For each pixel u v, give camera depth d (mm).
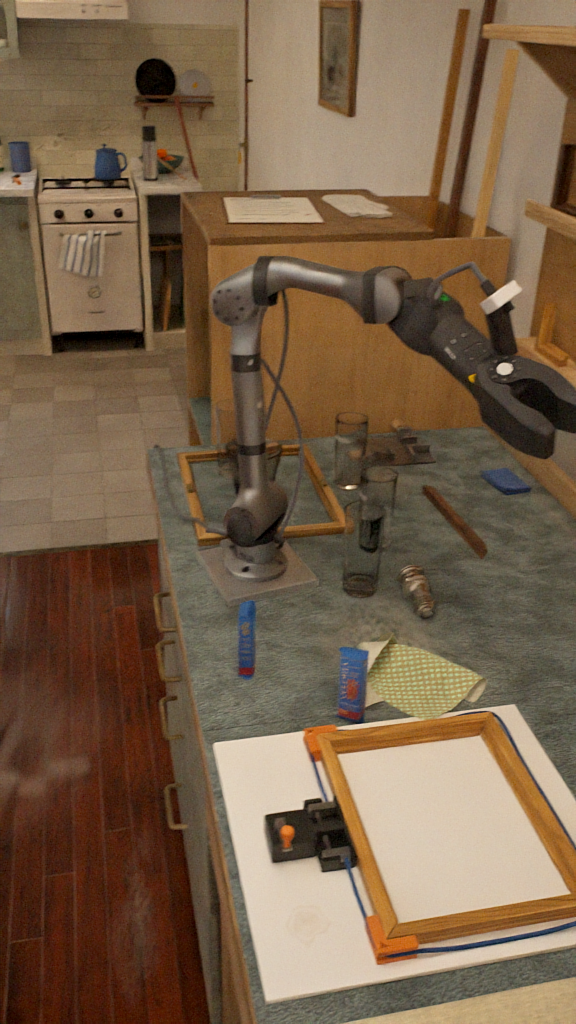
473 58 2123
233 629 1416
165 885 2024
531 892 999
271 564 1518
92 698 2560
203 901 1559
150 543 3294
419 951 922
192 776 1573
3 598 2977
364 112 2942
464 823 1081
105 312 4947
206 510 1746
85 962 1858
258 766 1155
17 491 3623
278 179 4272
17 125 4945
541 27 1436
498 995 899
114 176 4798
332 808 1077
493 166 1982
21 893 1998
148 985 1818
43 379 4691
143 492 3637
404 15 2529
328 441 2033
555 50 1536
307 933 949
